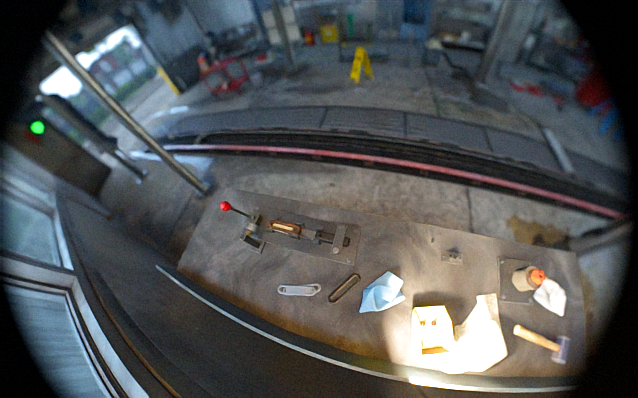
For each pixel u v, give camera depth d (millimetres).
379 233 659
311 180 1978
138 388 189
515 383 254
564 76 2282
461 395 425
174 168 1768
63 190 1481
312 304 579
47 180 1294
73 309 282
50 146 2100
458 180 1590
